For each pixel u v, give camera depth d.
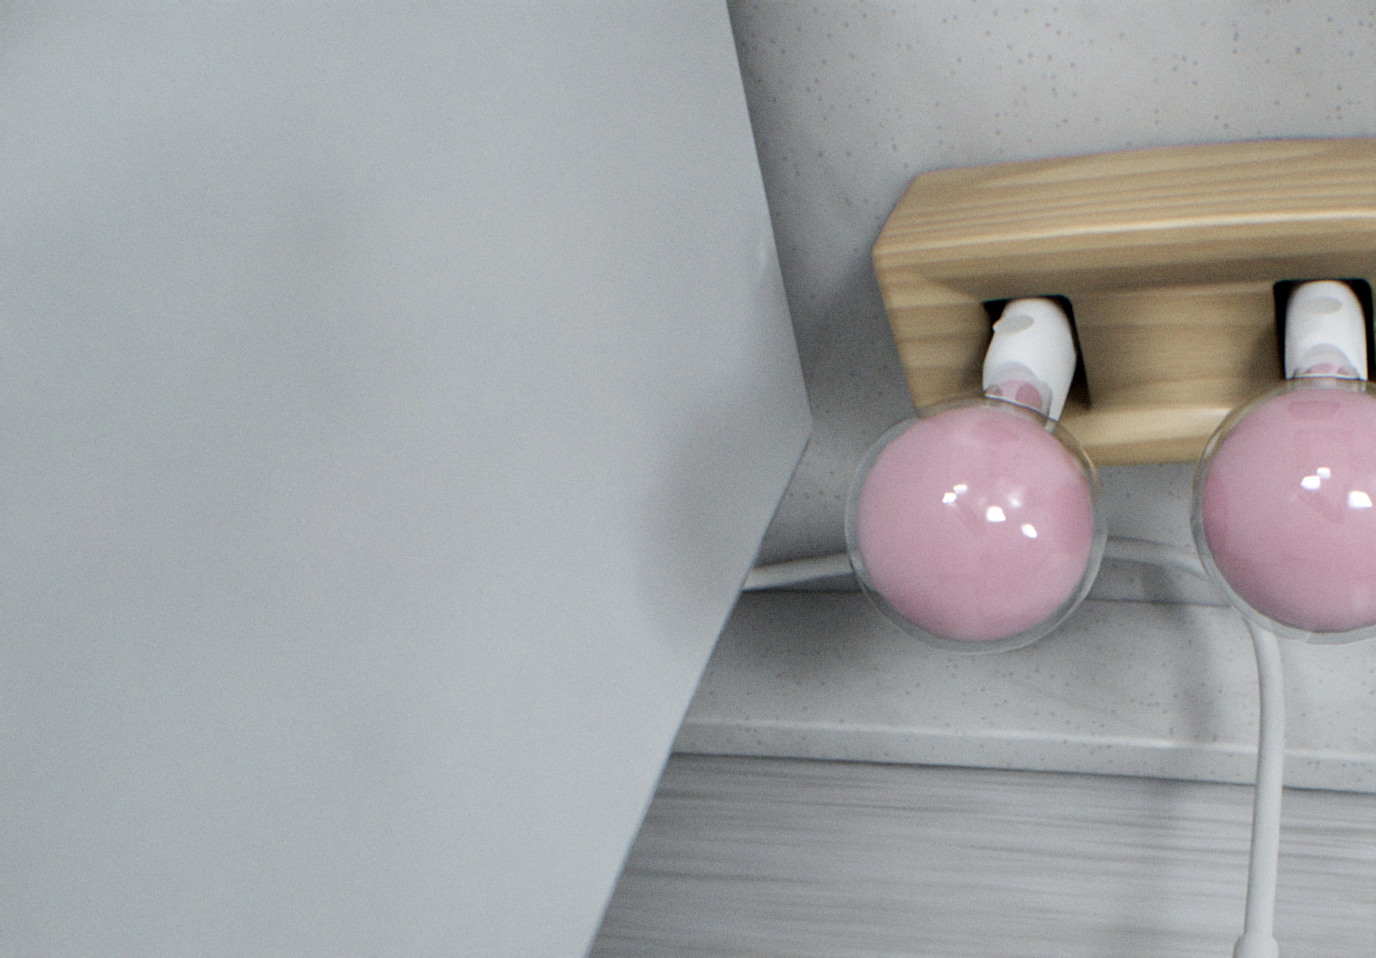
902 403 0.382
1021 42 0.291
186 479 0.148
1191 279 0.291
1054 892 0.384
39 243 0.116
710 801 0.416
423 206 0.185
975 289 0.302
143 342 0.135
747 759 0.425
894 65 0.300
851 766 0.419
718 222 0.291
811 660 0.423
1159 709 0.398
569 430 0.241
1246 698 0.398
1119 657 0.412
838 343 0.369
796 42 0.297
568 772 0.257
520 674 0.236
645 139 0.250
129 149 0.124
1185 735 0.391
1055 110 0.305
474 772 0.224
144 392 0.137
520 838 0.242
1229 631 0.415
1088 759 0.400
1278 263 0.284
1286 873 0.381
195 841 0.159
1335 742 0.385
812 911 0.388
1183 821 0.395
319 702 0.181
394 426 0.189
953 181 0.313
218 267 0.145
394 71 0.169
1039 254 0.292
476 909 0.229
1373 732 0.386
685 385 0.287
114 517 0.137
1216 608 0.421
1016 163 0.314
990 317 0.318
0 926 0.127
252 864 0.170
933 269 0.299
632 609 0.276
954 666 0.415
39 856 0.132
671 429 0.283
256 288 0.153
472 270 0.201
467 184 0.195
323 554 0.178
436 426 0.200
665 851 0.406
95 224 0.123
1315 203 0.275
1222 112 0.299
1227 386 0.312
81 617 0.134
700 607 0.310
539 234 0.219
